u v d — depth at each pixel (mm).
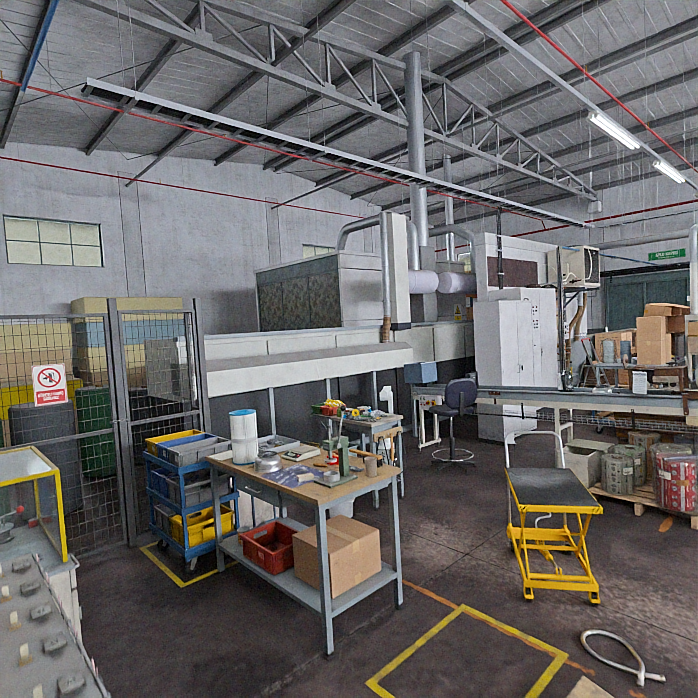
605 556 3268
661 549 3319
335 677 2287
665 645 2375
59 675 1071
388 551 3519
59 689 1014
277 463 2867
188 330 4451
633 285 13686
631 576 3005
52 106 8006
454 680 2225
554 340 7919
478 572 3157
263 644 2558
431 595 2924
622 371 9852
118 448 3766
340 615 2775
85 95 3447
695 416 3780
